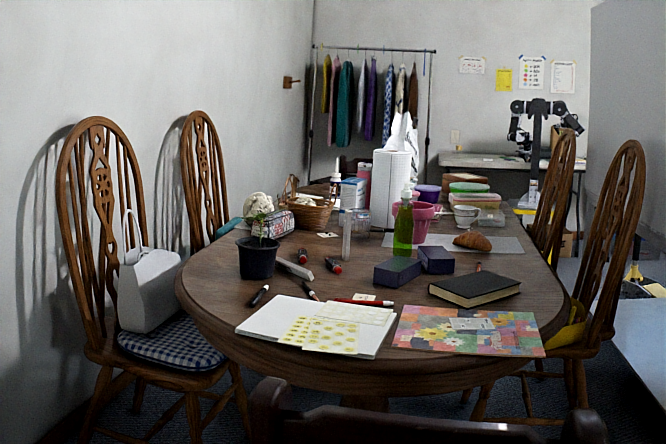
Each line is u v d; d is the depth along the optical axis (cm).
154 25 222.6
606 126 231.8
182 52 249.2
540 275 143.1
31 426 133.2
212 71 284.6
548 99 469.8
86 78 176.1
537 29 480.8
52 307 150.7
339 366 93.5
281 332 102.5
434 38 496.7
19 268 138.0
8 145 137.9
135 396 168.5
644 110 188.9
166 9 232.7
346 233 158.6
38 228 148.2
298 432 65.2
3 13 136.8
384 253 166.8
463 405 188.6
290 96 445.1
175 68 242.4
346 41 511.0
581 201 450.0
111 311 184.3
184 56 251.3
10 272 134.0
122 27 198.3
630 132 201.3
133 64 206.5
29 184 145.8
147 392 185.6
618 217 167.3
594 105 252.5
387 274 136.6
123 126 199.2
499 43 485.3
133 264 156.5
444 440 60.3
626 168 174.3
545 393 193.5
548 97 470.0
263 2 367.7
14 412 127.3
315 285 135.0
